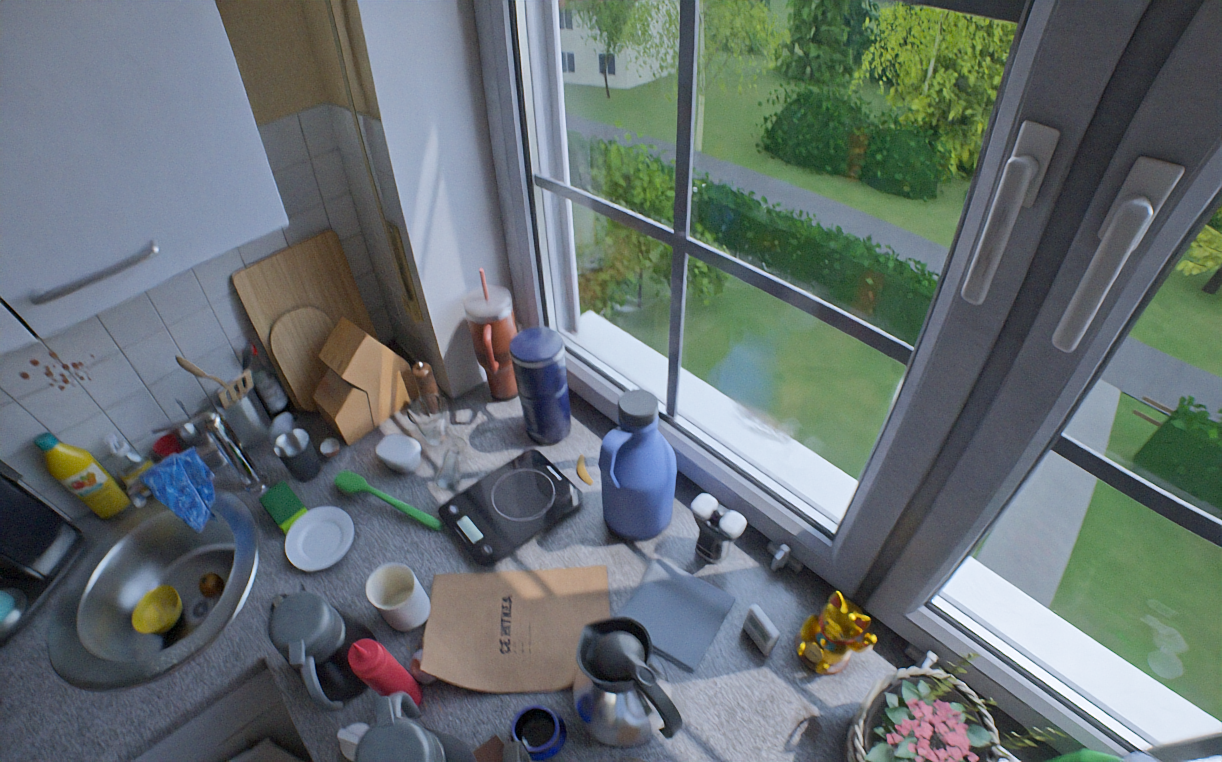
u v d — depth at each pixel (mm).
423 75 819
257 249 1039
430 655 768
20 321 567
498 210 1072
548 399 1046
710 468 970
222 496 1028
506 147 937
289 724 940
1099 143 345
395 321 1325
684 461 1010
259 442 1143
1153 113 301
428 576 916
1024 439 495
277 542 956
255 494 1038
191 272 956
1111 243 320
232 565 1066
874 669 775
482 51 842
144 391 984
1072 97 331
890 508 684
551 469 1064
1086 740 590
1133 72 310
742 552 944
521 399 1067
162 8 522
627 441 842
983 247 398
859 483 745
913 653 768
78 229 567
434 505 1026
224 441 942
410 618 809
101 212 577
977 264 409
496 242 1109
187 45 556
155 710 709
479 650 816
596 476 1074
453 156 941
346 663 717
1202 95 281
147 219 622
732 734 720
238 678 767
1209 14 264
